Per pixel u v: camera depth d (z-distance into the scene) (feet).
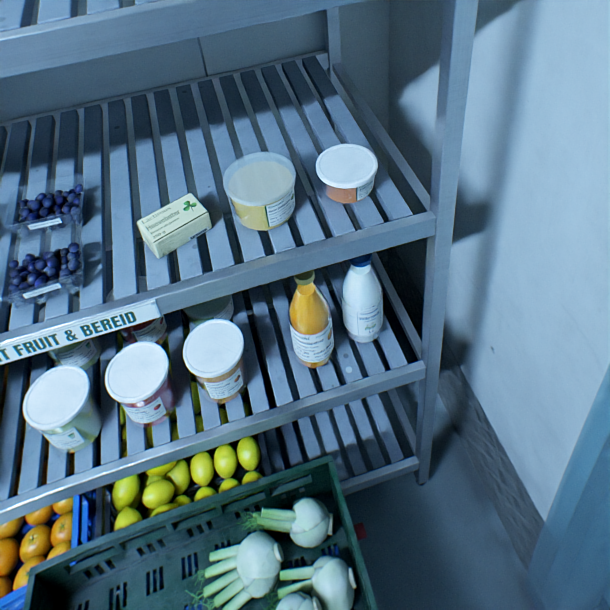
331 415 5.793
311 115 3.894
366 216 3.140
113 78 4.262
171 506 4.518
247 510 4.460
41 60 2.006
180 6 2.024
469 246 4.176
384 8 4.535
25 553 4.551
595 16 2.376
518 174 3.266
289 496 4.177
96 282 2.973
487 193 3.691
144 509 4.825
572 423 3.383
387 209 3.178
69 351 4.036
